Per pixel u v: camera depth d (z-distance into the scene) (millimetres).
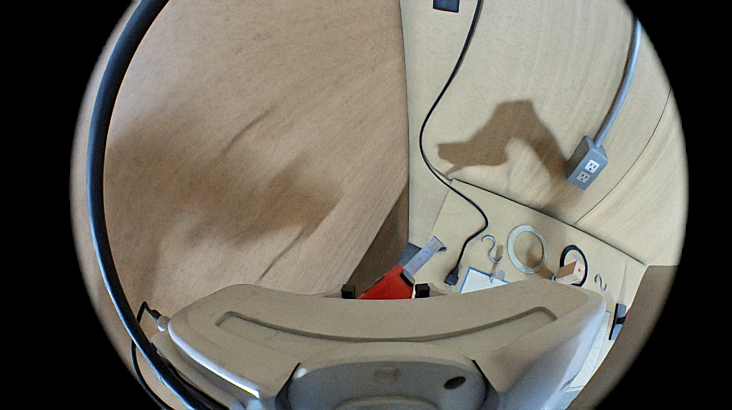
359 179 391
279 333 52
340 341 53
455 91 373
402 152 566
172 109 75
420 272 430
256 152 170
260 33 113
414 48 336
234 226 168
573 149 274
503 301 67
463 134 453
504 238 439
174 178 95
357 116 306
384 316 70
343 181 341
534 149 352
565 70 180
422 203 838
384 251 811
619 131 147
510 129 360
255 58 124
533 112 293
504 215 478
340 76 233
